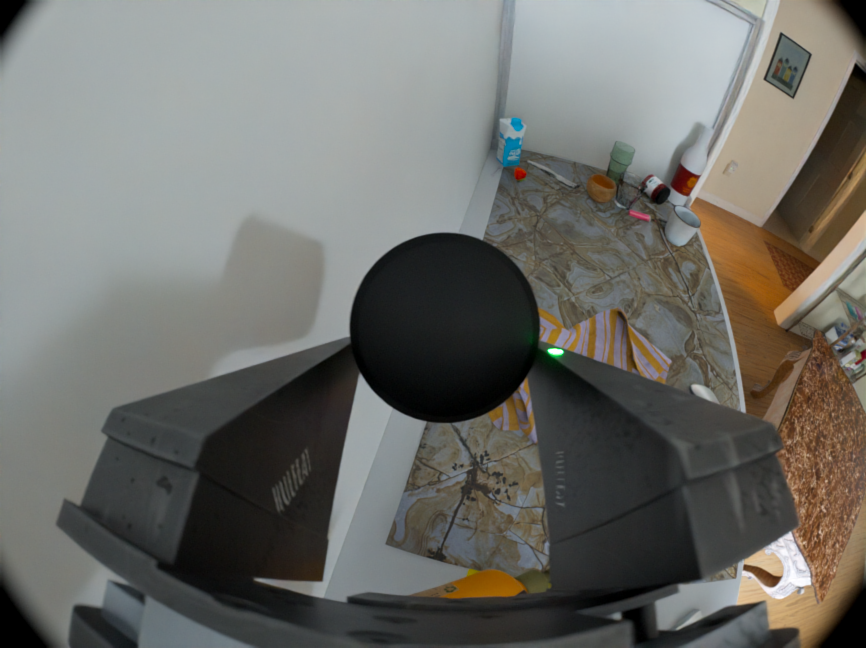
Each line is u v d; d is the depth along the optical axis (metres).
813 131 1.139
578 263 0.659
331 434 0.089
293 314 0.181
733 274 1.721
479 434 0.466
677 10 0.423
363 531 0.386
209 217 0.103
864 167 0.925
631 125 0.758
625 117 0.746
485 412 0.106
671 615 0.263
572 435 0.072
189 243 0.097
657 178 0.778
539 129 0.888
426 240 0.104
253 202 0.126
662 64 0.567
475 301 0.104
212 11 0.063
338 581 0.340
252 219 0.128
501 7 0.562
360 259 0.256
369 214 0.250
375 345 0.103
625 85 0.667
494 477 0.428
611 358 0.518
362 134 0.200
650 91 0.647
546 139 0.909
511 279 0.104
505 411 0.470
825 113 0.950
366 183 0.229
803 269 1.790
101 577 0.051
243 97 0.097
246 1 0.072
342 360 0.102
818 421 0.587
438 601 0.058
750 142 1.610
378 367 0.104
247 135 0.108
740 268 1.759
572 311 0.589
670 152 0.766
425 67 0.265
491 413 0.482
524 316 0.104
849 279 0.890
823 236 1.686
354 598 0.052
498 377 0.104
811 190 1.728
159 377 0.093
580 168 0.892
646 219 0.747
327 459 0.084
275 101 0.115
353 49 0.151
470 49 0.405
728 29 0.384
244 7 0.073
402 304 0.103
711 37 0.430
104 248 0.062
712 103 0.576
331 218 0.196
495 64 0.674
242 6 0.072
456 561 0.359
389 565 0.358
